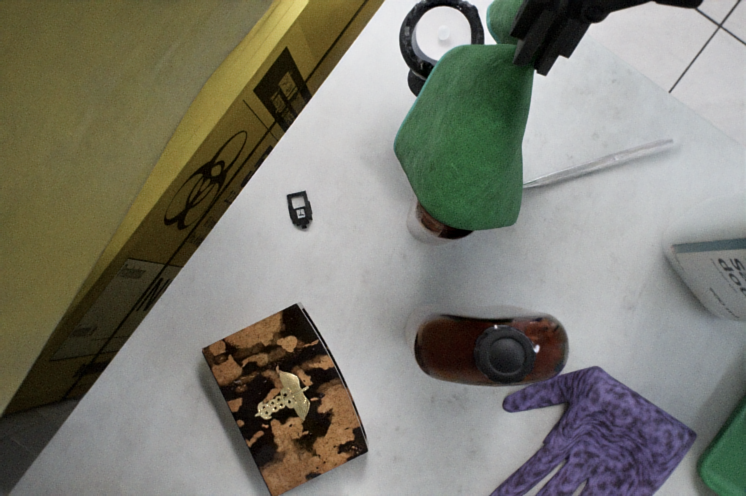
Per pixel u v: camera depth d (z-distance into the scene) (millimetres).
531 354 506
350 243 720
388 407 717
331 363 681
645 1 430
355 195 721
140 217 910
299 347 681
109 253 910
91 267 514
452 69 534
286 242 720
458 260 720
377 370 718
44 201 423
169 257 1082
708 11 1630
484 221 524
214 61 505
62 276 487
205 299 719
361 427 711
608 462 707
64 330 924
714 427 717
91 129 427
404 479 716
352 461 717
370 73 723
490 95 488
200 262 720
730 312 669
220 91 917
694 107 1626
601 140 722
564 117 722
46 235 445
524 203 721
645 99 723
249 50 918
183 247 1107
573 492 709
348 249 720
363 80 723
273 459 679
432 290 719
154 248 1006
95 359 1095
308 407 677
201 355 718
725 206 632
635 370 718
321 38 1038
